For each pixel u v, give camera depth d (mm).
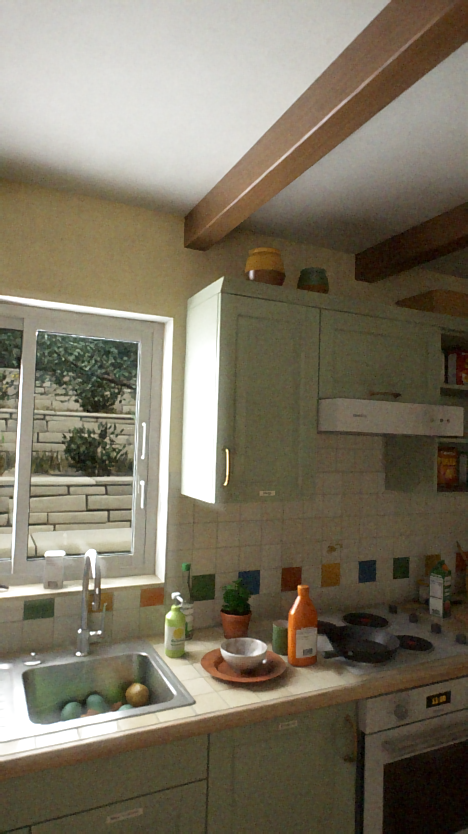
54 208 1856
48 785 1259
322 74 1230
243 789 1479
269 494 1818
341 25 1090
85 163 1678
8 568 1911
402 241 2143
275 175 1477
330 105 1195
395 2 1013
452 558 2619
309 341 1904
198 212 1928
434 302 2241
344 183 1756
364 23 1083
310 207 1944
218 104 1361
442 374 2399
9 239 1791
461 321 2208
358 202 1891
